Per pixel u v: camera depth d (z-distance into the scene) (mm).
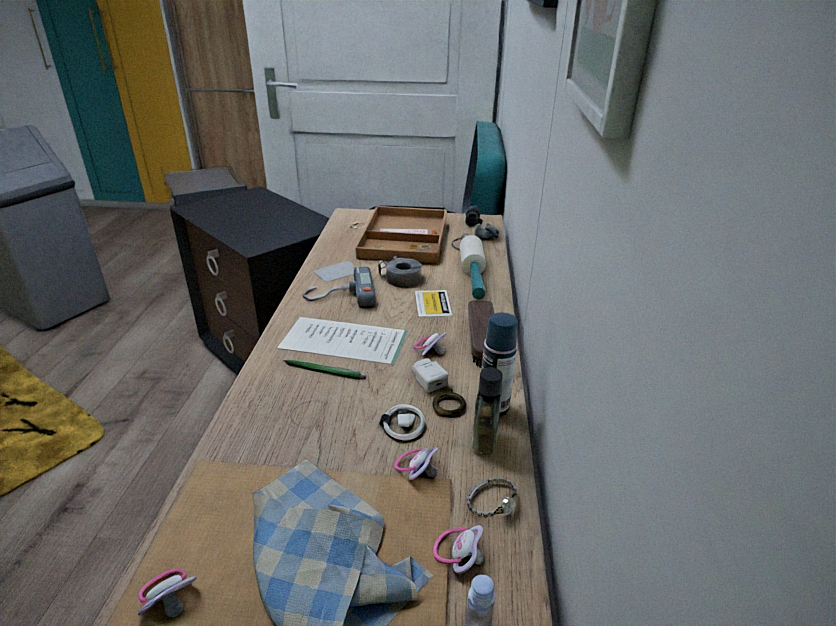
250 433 784
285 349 961
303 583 558
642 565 365
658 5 393
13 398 2123
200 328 2421
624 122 439
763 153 246
